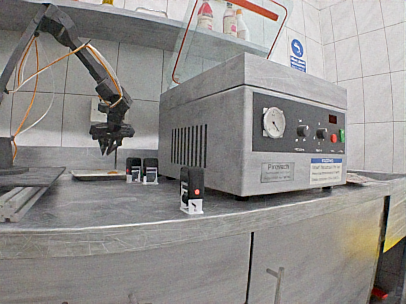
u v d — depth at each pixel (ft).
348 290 2.252
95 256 1.046
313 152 1.874
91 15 2.397
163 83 3.535
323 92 1.953
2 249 0.788
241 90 1.555
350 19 4.772
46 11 1.677
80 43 1.998
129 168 2.370
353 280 2.291
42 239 0.873
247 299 1.518
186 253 1.278
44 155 2.706
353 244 2.206
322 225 1.883
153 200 1.607
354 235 2.202
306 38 5.170
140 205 1.443
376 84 4.386
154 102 3.476
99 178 2.386
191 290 1.296
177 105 2.406
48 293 0.928
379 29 4.191
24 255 0.832
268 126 1.604
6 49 2.457
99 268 1.053
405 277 3.571
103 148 2.604
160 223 1.133
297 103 1.771
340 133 2.061
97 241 0.989
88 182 2.250
